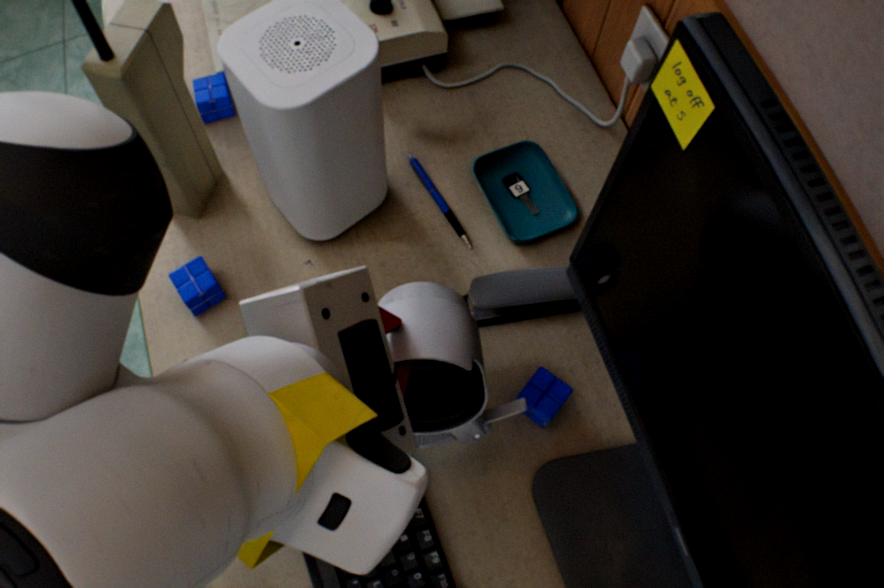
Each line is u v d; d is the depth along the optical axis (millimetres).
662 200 432
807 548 367
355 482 310
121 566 202
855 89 482
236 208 776
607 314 577
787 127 327
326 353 375
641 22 717
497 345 729
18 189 208
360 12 792
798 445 355
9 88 1737
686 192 401
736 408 411
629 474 672
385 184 753
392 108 837
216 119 818
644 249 477
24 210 209
